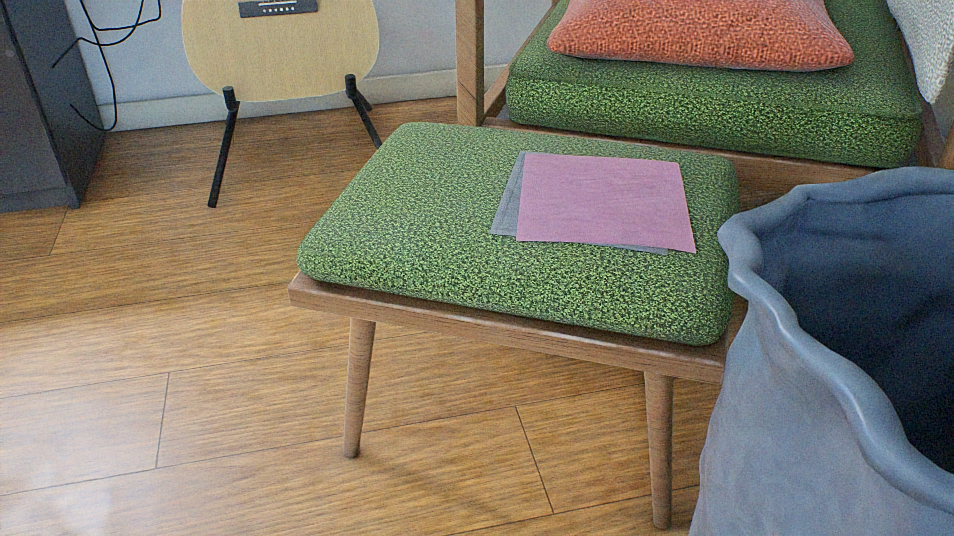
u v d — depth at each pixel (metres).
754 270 0.504
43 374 1.209
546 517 0.984
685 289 0.772
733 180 0.966
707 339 0.767
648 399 0.878
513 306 0.802
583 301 0.782
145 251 1.477
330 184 1.671
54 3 1.629
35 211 1.600
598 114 1.118
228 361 1.226
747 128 1.064
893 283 0.648
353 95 1.604
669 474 0.924
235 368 1.213
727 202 0.914
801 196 0.583
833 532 0.486
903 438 0.391
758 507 0.550
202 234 1.521
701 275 0.790
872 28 1.231
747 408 0.549
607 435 1.092
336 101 1.968
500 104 1.296
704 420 1.111
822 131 1.037
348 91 1.597
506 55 2.013
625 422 1.111
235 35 1.545
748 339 0.561
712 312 0.758
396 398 1.156
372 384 1.180
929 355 0.698
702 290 0.773
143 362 1.227
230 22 1.535
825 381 0.432
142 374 1.205
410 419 1.122
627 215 0.858
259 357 1.233
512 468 1.047
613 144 1.015
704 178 0.942
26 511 1.003
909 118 1.006
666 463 0.912
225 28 1.537
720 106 1.064
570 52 1.101
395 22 1.902
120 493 1.024
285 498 1.014
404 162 0.978
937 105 1.663
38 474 1.051
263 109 1.938
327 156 1.774
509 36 1.985
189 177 1.705
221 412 1.138
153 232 1.529
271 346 1.253
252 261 1.445
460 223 0.857
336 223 0.882
